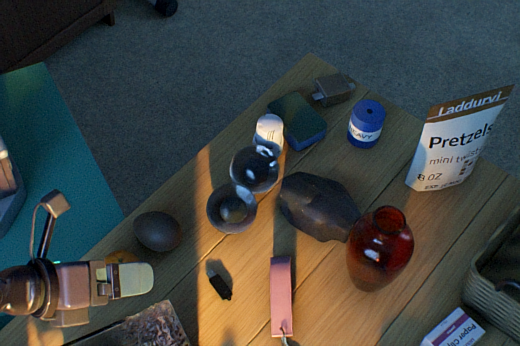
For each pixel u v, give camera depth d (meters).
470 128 1.182
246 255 1.190
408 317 1.146
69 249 1.330
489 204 1.270
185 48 2.456
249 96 2.358
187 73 2.396
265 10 2.574
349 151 1.316
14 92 1.520
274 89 1.385
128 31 2.483
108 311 1.125
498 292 1.070
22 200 1.367
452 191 1.280
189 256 1.183
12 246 1.328
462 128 1.176
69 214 1.370
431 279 1.185
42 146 1.450
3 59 2.149
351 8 2.602
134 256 1.132
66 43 2.318
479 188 1.287
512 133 2.332
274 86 1.389
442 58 2.493
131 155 2.207
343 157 1.308
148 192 2.139
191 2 2.575
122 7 2.543
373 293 1.165
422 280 1.183
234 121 1.339
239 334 1.116
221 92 2.360
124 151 2.214
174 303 1.138
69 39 2.318
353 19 2.573
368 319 1.141
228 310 1.136
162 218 1.151
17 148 1.444
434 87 2.420
